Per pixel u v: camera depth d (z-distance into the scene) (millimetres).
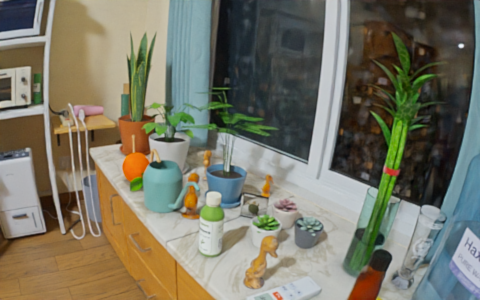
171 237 661
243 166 1170
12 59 1213
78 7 1390
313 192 970
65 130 1249
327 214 827
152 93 1726
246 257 612
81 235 1404
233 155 1290
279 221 666
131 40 1063
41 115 1456
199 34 1128
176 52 1294
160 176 739
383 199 501
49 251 1197
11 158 1097
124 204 951
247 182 1027
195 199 747
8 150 1225
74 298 947
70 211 1611
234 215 794
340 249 647
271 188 991
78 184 1750
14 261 1025
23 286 895
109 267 1205
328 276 547
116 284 1103
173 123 898
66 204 1690
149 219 727
